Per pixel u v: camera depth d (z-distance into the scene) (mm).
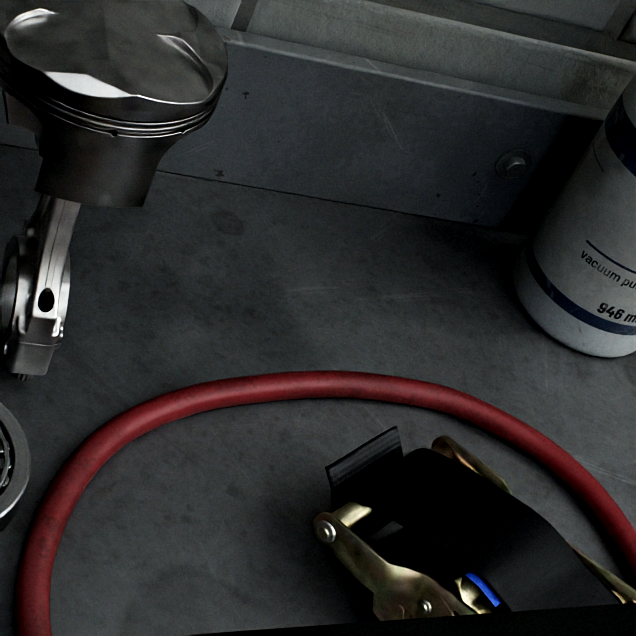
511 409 690
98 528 549
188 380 623
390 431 589
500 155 752
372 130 723
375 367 675
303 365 658
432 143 737
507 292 757
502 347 722
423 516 540
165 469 582
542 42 731
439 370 691
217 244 697
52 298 553
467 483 562
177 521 565
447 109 721
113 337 625
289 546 578
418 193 763
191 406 599
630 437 709
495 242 787
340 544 541
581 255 705
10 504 517
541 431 687
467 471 569
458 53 725
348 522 546
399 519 539
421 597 532
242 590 553
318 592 566
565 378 723
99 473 568
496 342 723
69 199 488
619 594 548
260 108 699
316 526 547
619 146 674
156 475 578
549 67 743
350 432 638
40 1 485
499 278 764
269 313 675
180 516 568
